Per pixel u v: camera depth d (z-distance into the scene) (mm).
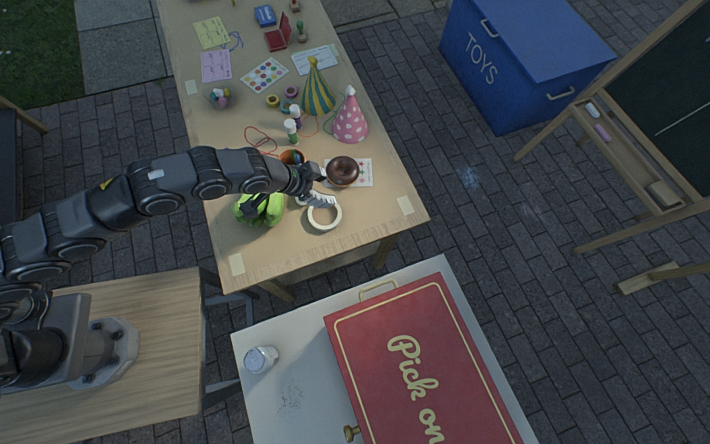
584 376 1381
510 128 1803
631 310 1490
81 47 2052
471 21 1721
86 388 763
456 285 803
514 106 1626
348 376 611
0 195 1442
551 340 1437
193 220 1625
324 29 1170
